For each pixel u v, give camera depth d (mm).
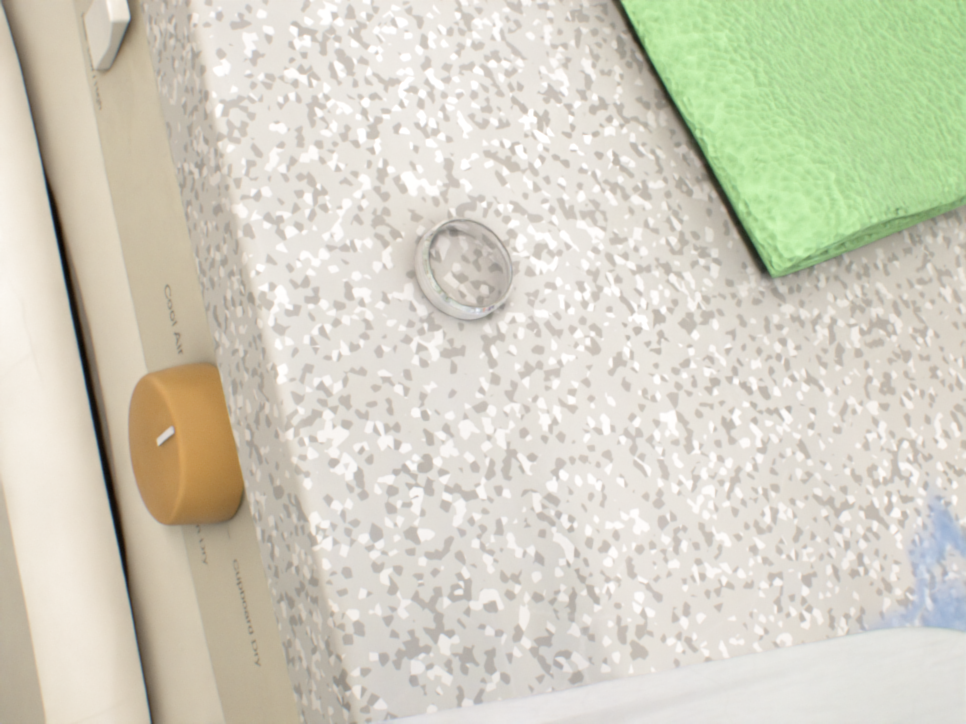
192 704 545
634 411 396
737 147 420
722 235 430
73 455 582
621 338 402
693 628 383
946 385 453
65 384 589
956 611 426
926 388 448
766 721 101
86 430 588
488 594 360
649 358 404
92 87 562
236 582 492
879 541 421
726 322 421
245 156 367
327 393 357
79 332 636
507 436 376
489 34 414
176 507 473
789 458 415
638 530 385
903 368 447
